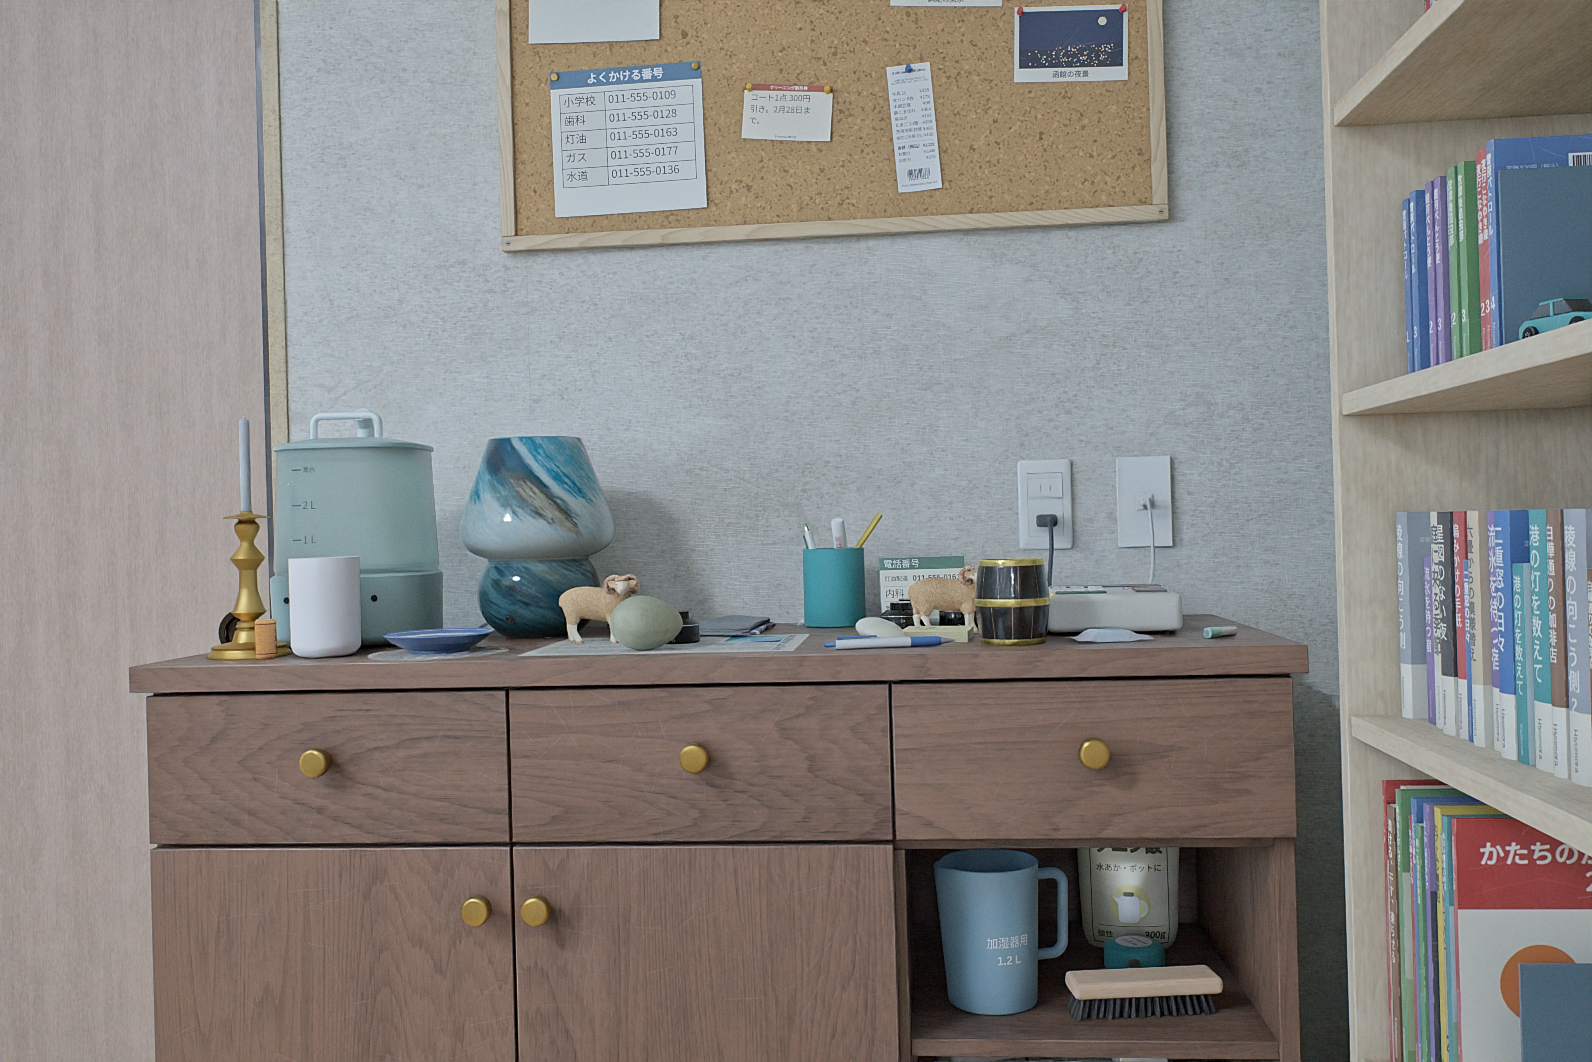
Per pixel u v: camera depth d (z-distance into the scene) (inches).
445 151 73.56
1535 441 48.67
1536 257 40.43
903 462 71.21
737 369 72.05
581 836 54.83
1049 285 70.51
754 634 64.23
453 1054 55.32
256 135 75.29
